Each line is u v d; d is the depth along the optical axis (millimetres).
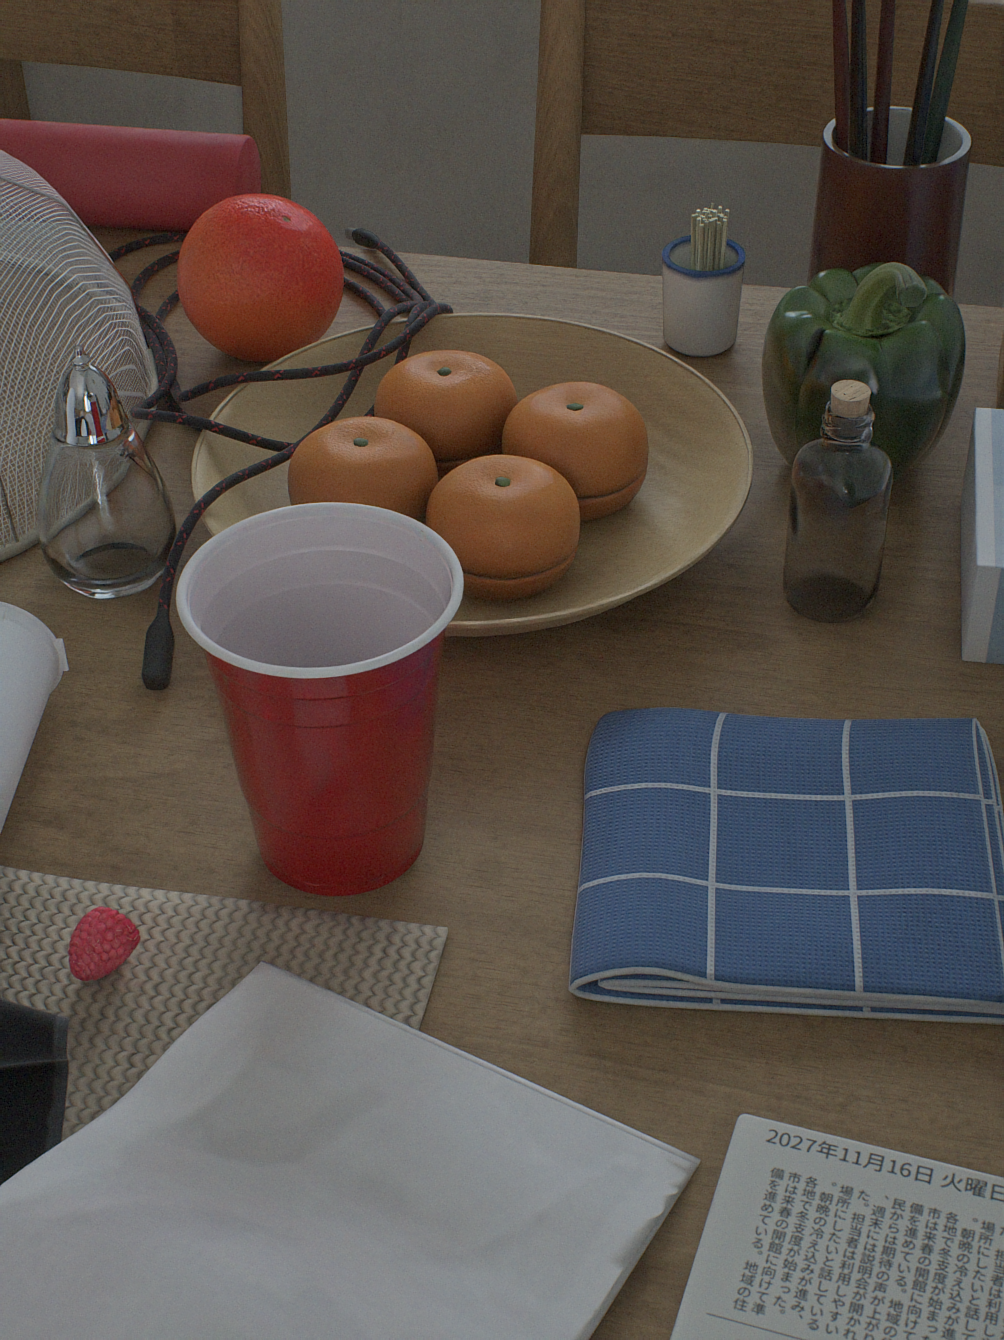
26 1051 663
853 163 930
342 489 871
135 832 777
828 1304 611
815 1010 703
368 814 721
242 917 738
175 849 770
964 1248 625
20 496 948
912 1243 627
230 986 713
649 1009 707
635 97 1244
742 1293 614
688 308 1014
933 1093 678
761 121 1242
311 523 737
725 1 1201
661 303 1076
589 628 868
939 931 718
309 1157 645
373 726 693
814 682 839
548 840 771
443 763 804
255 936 731
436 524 862
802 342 895
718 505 895
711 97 1238
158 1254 565
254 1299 556
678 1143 664
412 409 918
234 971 718
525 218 2161
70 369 840
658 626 869
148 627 872
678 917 720
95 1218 580
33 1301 554
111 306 1071
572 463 892
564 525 857
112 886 751
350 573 746
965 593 860
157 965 721
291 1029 690
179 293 1012
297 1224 610
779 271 2137
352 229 1144
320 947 727
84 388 837
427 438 918
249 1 1266
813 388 894
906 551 907
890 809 766
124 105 2180
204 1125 654
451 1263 616
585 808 779
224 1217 597
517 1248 621
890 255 948
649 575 875
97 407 840
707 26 1212
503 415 928
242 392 951
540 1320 601
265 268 982
